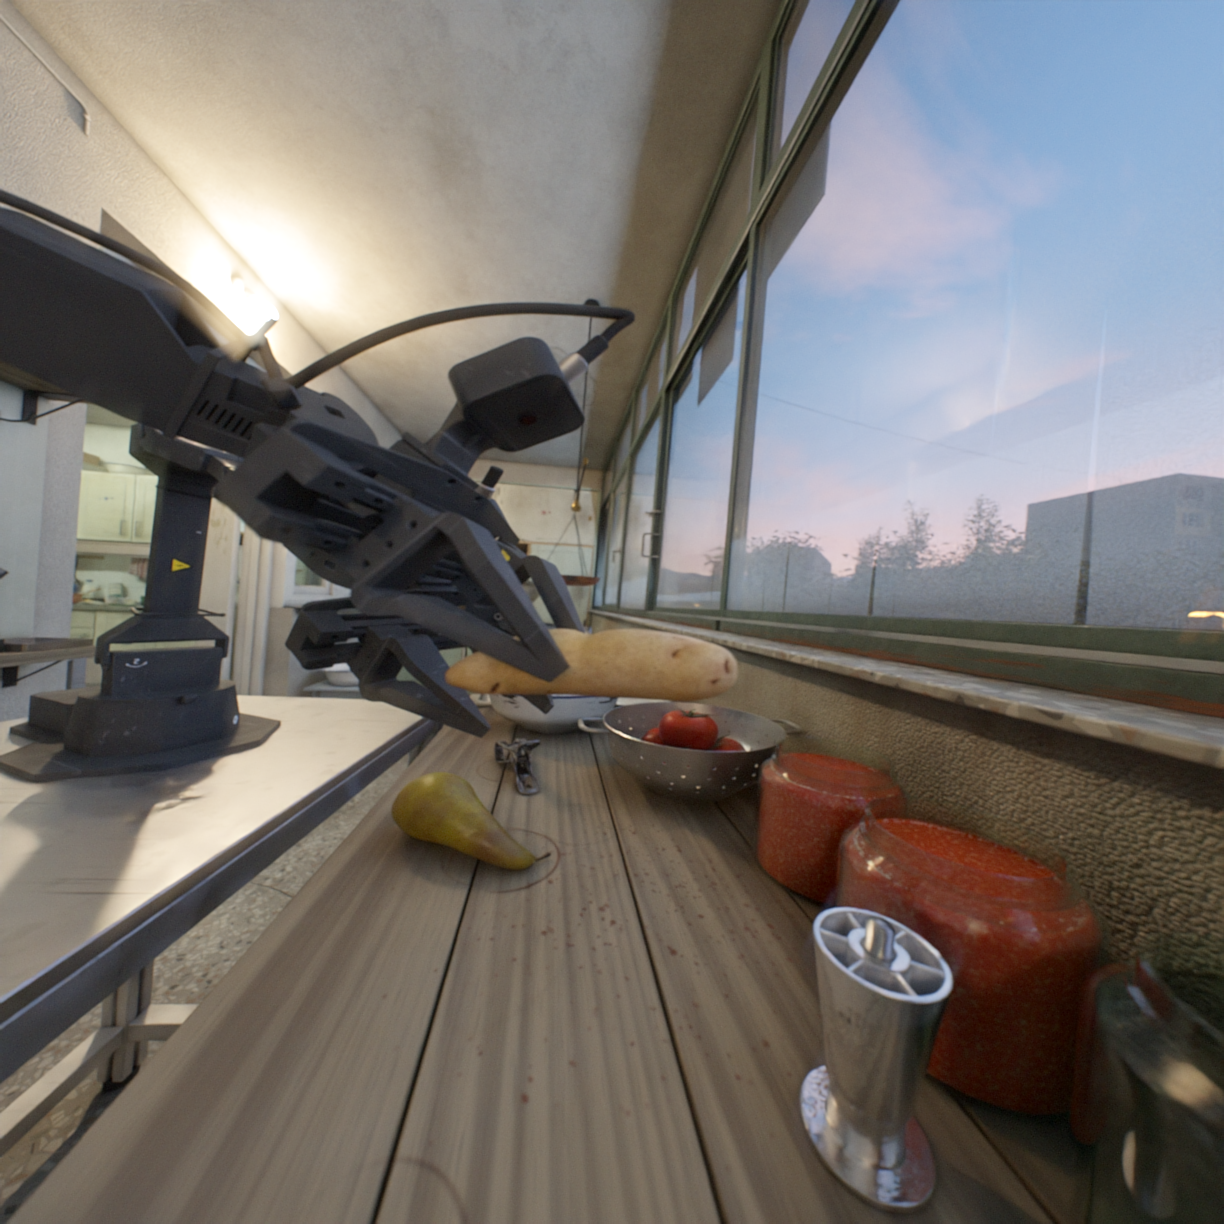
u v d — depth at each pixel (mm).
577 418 204
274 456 123
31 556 990
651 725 572
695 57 937
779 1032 203
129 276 159
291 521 126
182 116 1102
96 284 154
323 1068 179
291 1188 143
